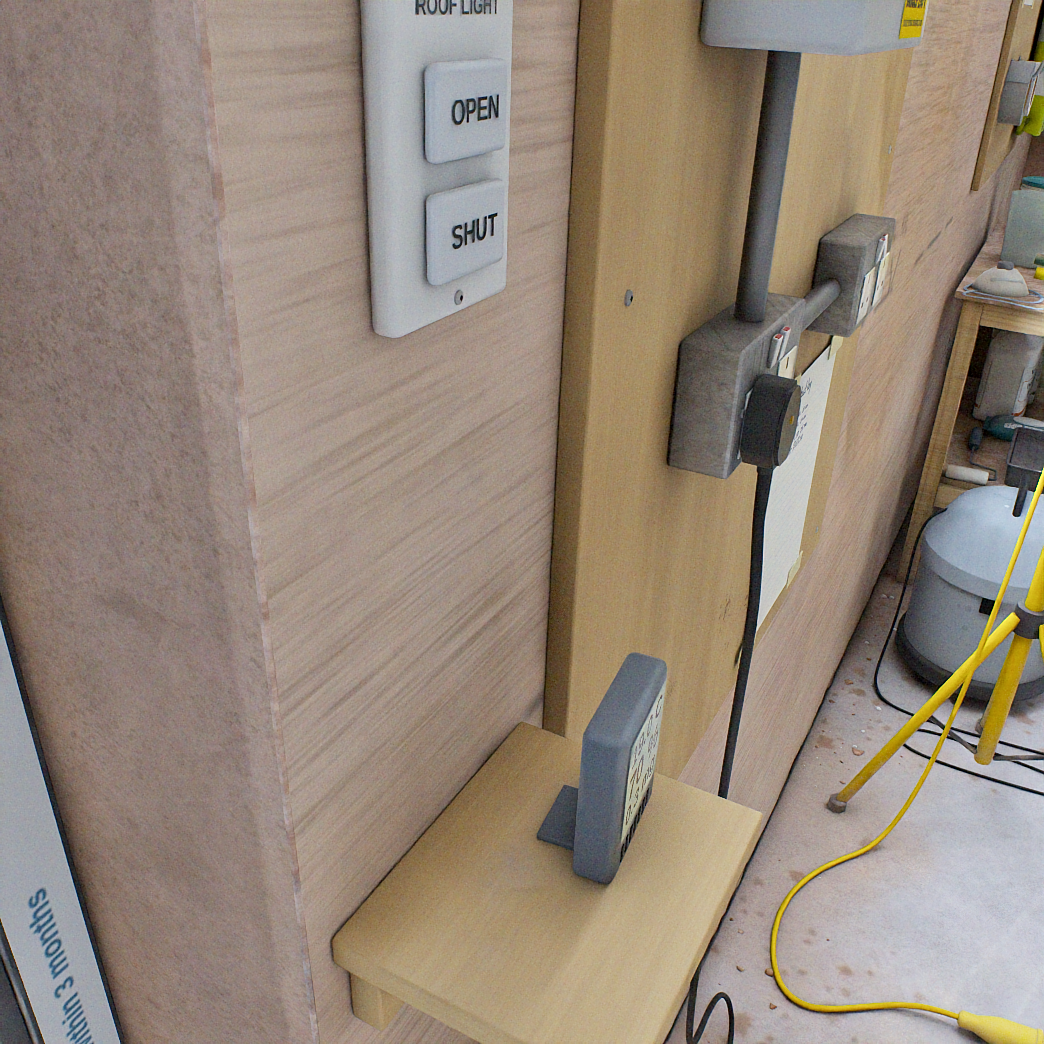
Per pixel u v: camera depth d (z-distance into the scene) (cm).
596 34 43.1
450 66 32.5
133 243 30.3
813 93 74.2
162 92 27.3
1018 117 212.4
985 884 175.6
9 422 37.6
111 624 39.9
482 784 53.9
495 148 36.3
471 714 52.6
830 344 104.6
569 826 50.9
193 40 26.0
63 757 47.0
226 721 38.7
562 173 45.8
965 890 174.3
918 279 175.2
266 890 42.7
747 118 61.9
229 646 36.5
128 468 35.1
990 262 252.7
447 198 34.4
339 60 30.7
